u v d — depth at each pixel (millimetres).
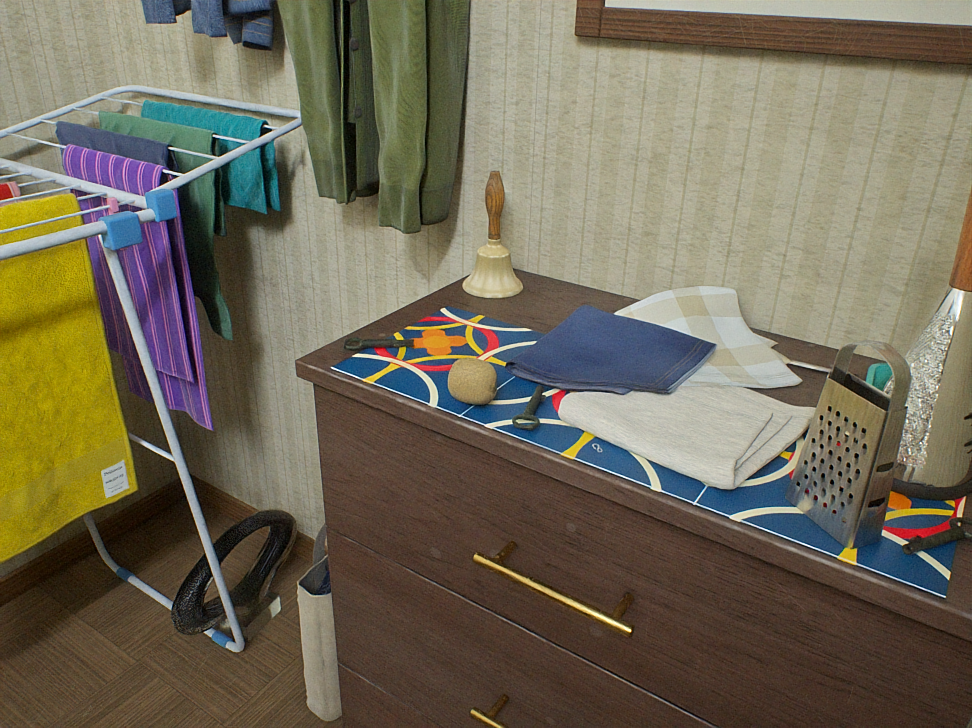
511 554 797
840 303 902
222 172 1291
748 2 830
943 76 768
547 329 950
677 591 692
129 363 1381
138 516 1822
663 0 878
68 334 1097
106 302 1308
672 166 955
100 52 1472
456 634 900
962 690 575
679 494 655
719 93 892
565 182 1046
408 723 1031
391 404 798
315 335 1459
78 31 1428
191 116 1288
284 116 1295
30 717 1368
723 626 678
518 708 885
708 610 681
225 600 1395
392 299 1310
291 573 1704
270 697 1416
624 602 715
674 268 1003
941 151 792
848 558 588
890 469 575
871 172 834
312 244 1371
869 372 818
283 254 1425
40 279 1042
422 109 961
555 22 972
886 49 767
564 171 1040
